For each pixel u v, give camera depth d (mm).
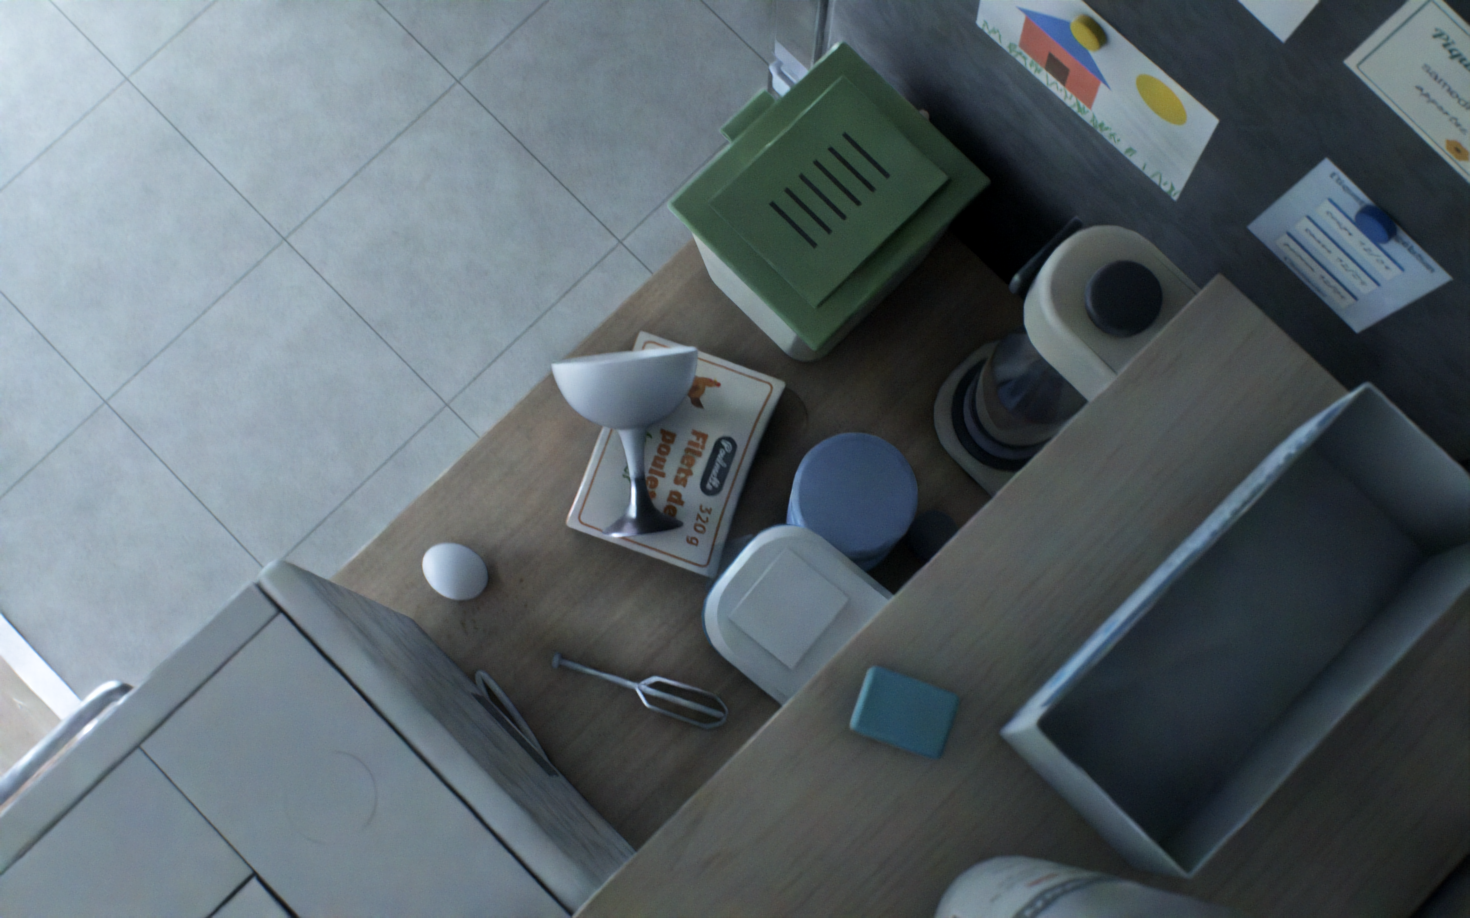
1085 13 1148
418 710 1073
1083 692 690
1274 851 680
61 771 1066
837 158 1415
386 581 1545
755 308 1499
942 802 685
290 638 1080
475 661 1534
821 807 685
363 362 2496
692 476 1515
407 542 1551
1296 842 681
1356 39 937
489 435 1567
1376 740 687
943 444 1554
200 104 2557
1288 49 995
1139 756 686
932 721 677
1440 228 1013
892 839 683
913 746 676
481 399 2489
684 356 1441
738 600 1295
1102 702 689
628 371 1417
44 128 2550
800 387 1575
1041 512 704
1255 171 1132
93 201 2532
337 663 1078
